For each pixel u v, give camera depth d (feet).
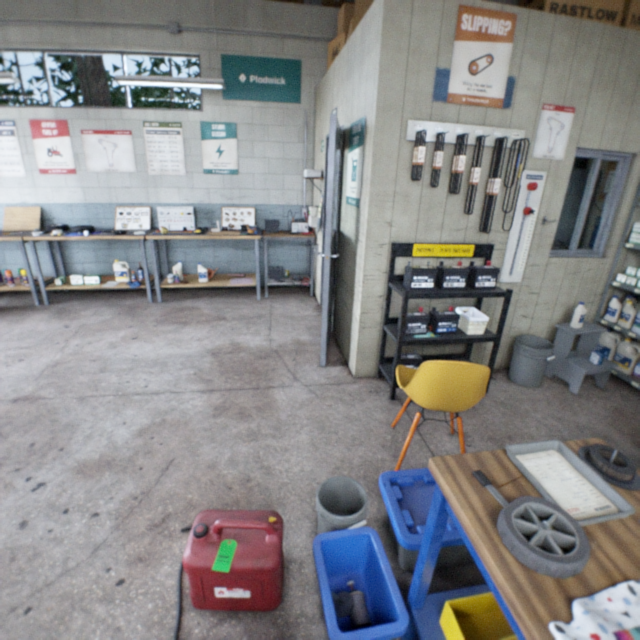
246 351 11.149
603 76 7.789
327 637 4.158
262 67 14.042
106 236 13.640
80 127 13.845
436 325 8.651
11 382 9.008
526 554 2.261
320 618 4.354
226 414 8.179
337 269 11.653
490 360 9.000
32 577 4.603
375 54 7.251
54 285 14.486
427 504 5.079
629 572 2.271
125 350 10.926
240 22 13.346
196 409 8.310
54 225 14.225
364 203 8.431
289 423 7.959
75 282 14.574
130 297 15.584
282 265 17.343
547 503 2.618
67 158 14.169
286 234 15.504
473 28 7.034
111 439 7.240
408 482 5.357
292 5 13.383
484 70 7.376
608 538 2.515
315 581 4.785
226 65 13.824
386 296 9.008
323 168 13.600
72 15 12.407
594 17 7.610
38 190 14.448
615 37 7.493
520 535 2.375
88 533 5.277
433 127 7.636
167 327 12.672
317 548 4.514
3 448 6.818
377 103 7.343
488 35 7.123
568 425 8.115
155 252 14.389
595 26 7.349
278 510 5.840
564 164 8.466
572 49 7.471
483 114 7.741
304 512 5.822
